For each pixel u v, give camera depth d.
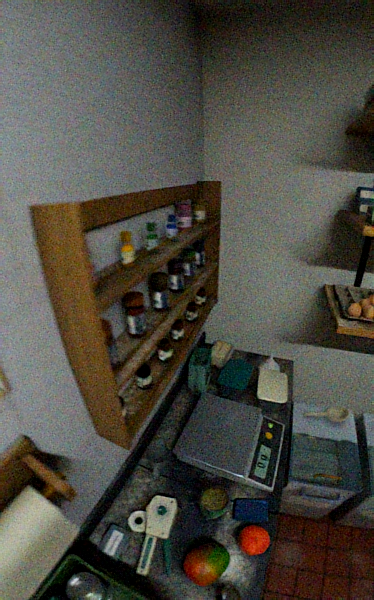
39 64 0.265
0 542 0.176
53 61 0.283
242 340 1.221
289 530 0.912
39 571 0.192
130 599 0.313
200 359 1.044
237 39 0.729
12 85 0.241
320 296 0.971
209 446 0.682
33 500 0.241
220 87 0.834
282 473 0.626
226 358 1.106
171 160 0.696
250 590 0.322
